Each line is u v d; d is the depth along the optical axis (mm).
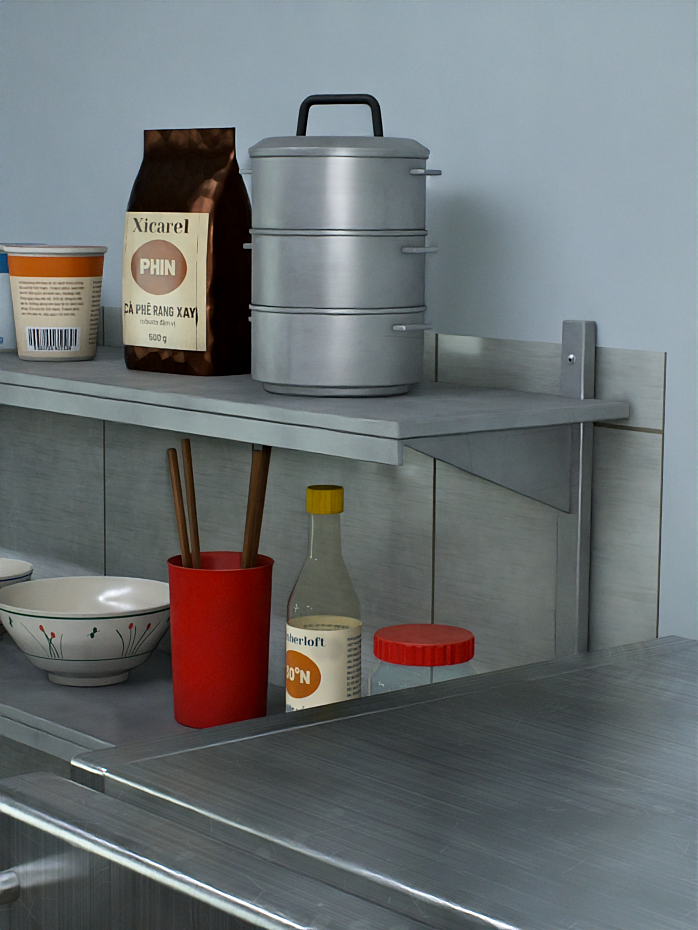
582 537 1568
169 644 2028
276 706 1813
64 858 1065
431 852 1003
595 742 1210
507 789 1112
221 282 1716
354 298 1527
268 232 1542
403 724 1248
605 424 1557
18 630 1850
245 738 1214
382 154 1518
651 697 1322
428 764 1160
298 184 1522
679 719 1266
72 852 1058
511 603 1651
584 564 1573
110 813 1075
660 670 1398
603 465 1562
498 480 1516
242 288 1733
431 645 1517
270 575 1740
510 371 1631
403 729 1236
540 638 1629
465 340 1668
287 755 1176
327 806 1078
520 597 1643
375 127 1559
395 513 1752
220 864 994
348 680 1630
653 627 1536
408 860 991
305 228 1524
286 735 1220
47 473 2178
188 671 1727
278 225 1536
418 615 1739
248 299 1740
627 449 1542
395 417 1412
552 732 1232
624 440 1544
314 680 1623
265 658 1745
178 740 1206
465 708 1289
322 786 1114
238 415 1515
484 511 1667
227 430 1526
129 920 1022
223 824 1063
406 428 1384
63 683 1882
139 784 1122
